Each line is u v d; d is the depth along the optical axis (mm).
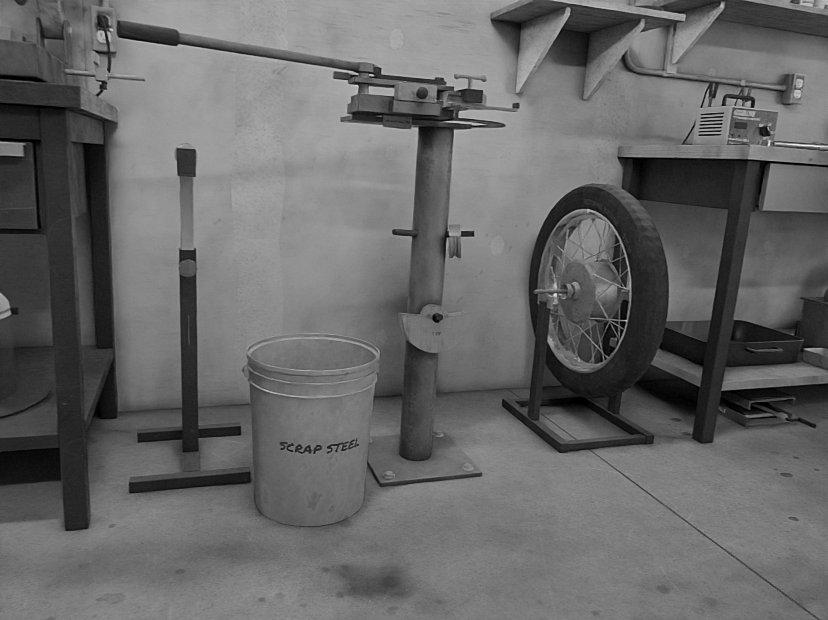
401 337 2249
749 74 2454
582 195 1981
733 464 1888
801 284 2771
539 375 2020
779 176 1862
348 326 2180
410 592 1243
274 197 2012
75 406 1322
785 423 2236
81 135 1403
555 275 2255
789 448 2025
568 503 1612
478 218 2240
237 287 2038
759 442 2059
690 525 1541
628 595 1270
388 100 1455
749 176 1851
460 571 1316
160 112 1861
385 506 1549
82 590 1193
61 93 1167
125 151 1855
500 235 2280
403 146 2103
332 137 2027
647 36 2287
